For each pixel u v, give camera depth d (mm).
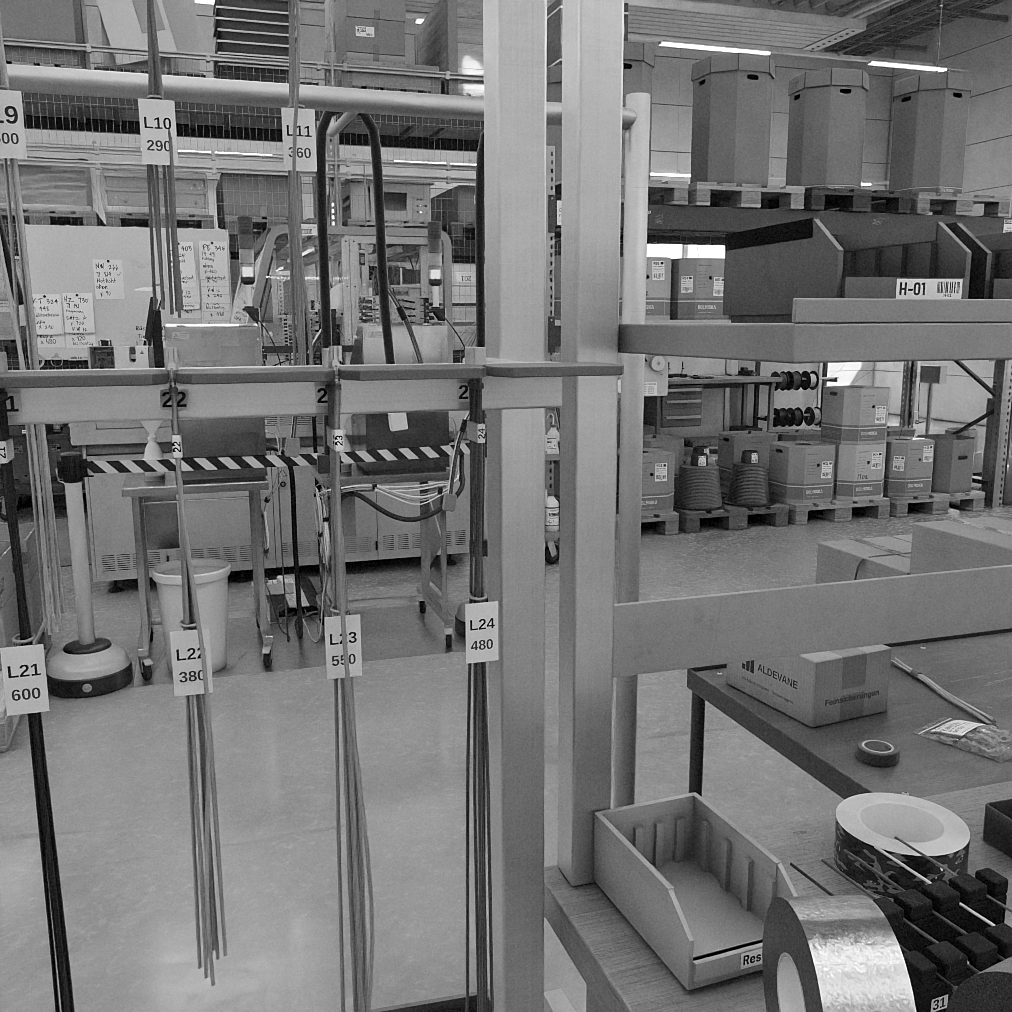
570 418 859
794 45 12977
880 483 7131
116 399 567
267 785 3050
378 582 5447
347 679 602
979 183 13410
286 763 3202
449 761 3212
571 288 839
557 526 5796
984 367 13526
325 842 2712
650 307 6390
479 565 631
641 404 1354
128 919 2364
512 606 821
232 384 586
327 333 1330
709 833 930
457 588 5317
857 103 6731
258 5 7679
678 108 13905
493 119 757
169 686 3890
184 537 557
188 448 3908
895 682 1736
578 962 867
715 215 6388
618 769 1454
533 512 812
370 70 7904
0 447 529
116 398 567
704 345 714
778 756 3240
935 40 14012
